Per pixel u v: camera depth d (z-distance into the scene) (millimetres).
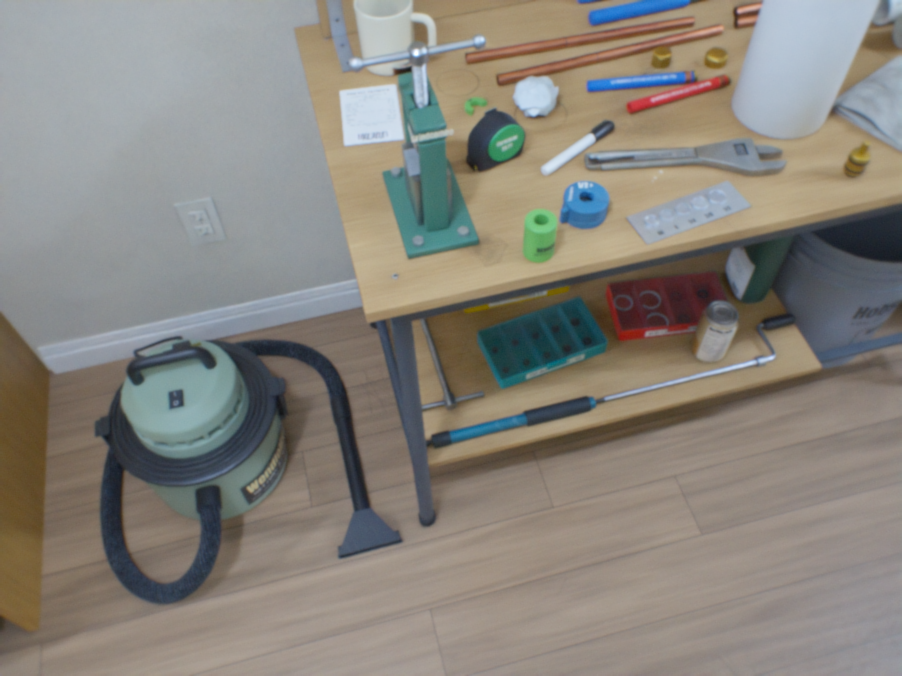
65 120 1305
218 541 1395
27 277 1550
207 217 1534
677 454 1620
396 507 1570
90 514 1579
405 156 952
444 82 1156
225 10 1226
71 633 1448
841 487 1571
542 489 1584
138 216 1500
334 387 1691
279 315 1810
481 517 1553
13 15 1154
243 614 1459
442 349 1541
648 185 1025
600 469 1606
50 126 1307
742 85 1063
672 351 1525
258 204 1551
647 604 1450
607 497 1571
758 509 1549
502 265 954
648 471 1600
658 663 1392
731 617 1433
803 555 1495
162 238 1558
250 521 1561
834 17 920
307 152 1481
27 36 1182
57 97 1270
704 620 1431
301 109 1403
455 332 1564
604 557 1502
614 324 1557
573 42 1185
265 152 1457
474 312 1591
